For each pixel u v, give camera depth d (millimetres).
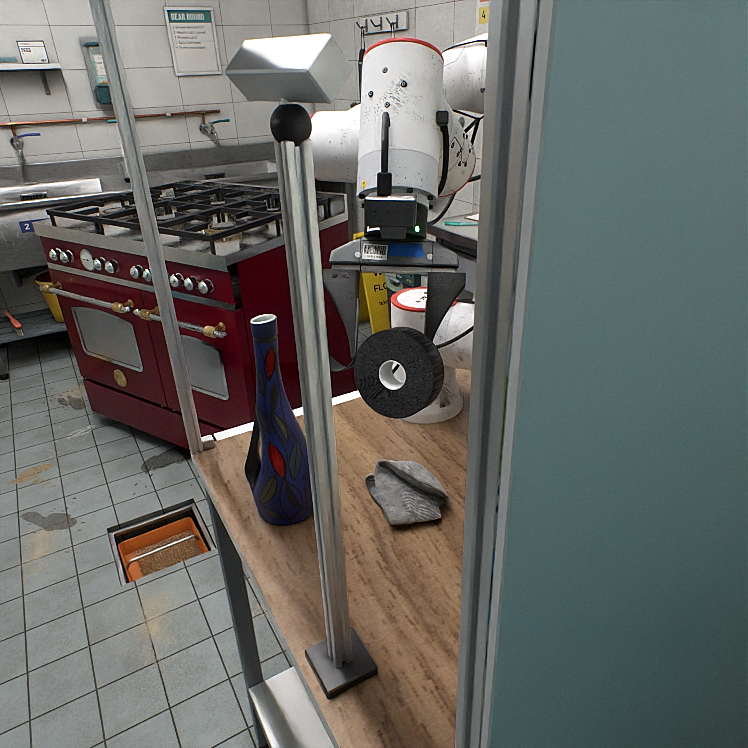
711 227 210
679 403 246
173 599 1790
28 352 3412
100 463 2423
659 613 322
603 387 216
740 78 187
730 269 226
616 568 277
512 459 208
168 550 2128
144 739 1425
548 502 228
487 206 184
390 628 691
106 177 3411
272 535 834
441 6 2611
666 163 185
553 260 178
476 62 926
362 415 1108
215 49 3495
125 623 1720
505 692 272
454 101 906
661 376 232
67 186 3339
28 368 3227
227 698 1506
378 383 564
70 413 2786
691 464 273
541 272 178
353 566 777
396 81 546
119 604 1782
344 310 574
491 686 265
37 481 2333
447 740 577
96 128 3359
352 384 2576
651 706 372
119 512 2150
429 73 554
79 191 3375
